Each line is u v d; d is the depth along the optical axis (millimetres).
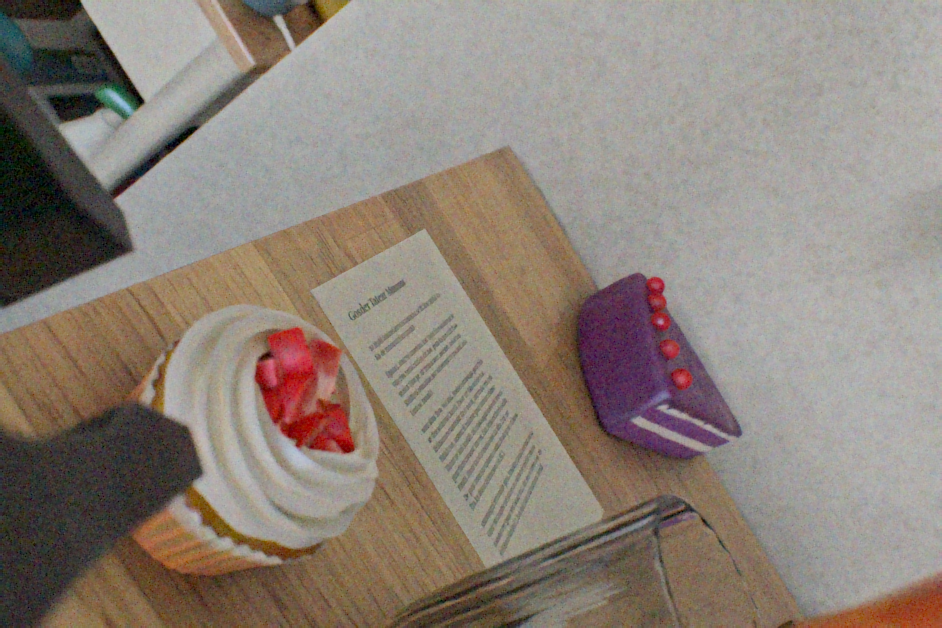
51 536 79
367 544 266
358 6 664
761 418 645
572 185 645
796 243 603
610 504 445
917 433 610
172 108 825
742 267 620
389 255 376
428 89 663
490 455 361
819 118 576
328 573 245
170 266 795
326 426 201
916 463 616
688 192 618
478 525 325
